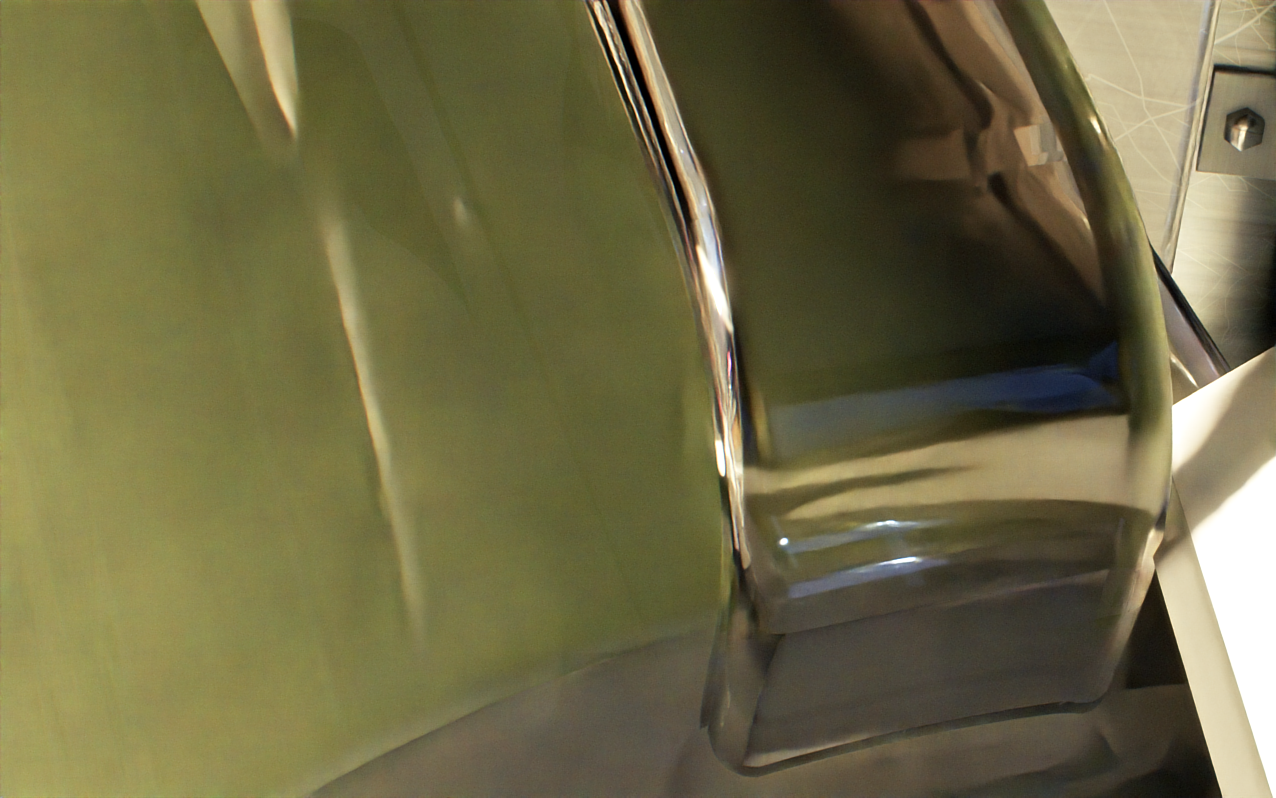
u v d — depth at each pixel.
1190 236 0.766
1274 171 0.752
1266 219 0.764
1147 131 0.478
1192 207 0.760
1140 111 0.476
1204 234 0.766
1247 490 0.093
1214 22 0.468
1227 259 0.771
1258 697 0.086
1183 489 0.095
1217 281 0.775
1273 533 0.091
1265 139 0.746
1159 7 0.464
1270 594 0.089
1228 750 0.085
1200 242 0.767
